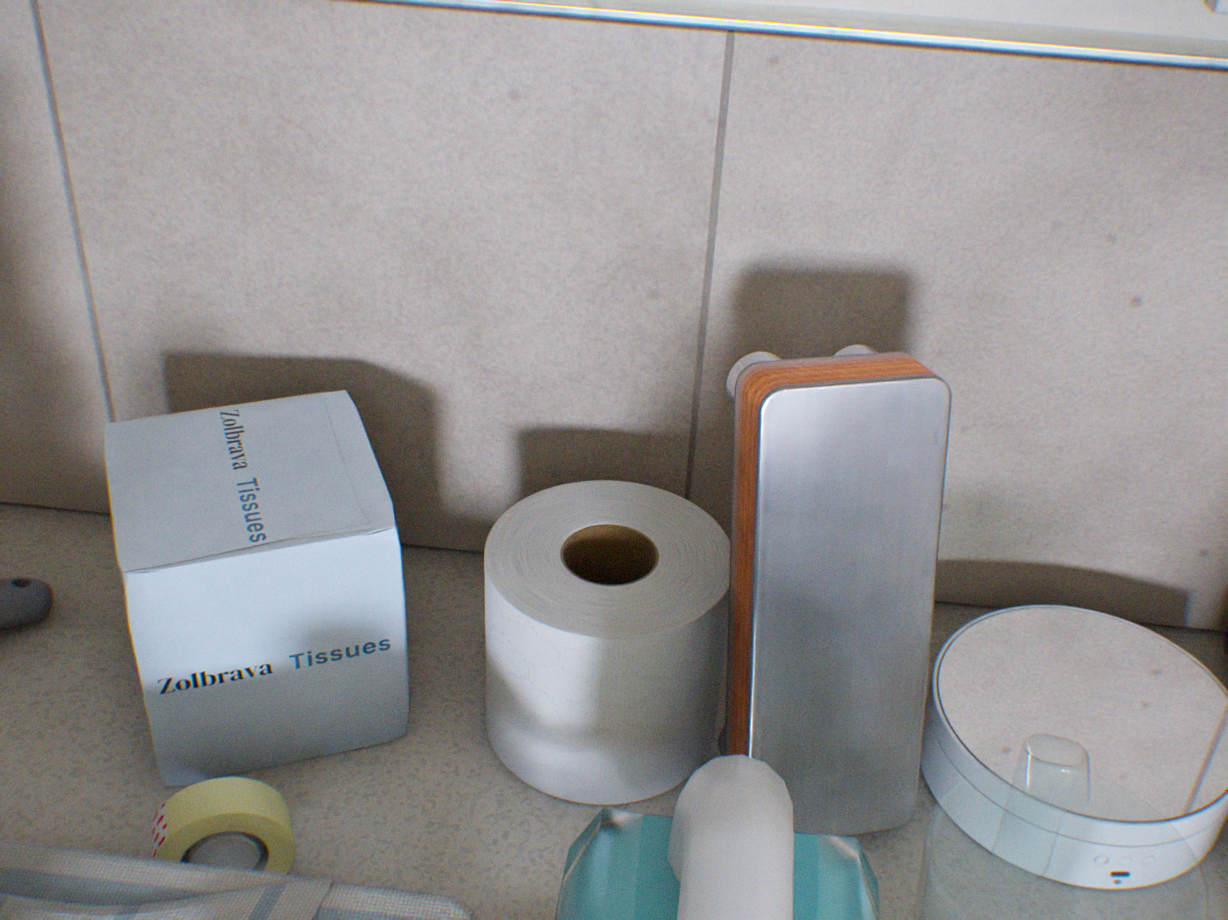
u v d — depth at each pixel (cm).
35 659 70.1
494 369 71.0
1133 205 62.4
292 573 59.2
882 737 60.5
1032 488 71.4
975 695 64.8
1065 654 67.3
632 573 65.5
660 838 43.7
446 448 74.1
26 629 71.8
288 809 59.1
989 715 63.9
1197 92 59.3
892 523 56.7
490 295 68.6
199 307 70.8
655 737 62.3
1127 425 68.7
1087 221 63.0
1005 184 62.5
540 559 62.1
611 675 59.4
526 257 67.2
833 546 56.5
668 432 72.0
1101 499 71.3
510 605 59.7
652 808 64.1
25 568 75.5
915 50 59.6
